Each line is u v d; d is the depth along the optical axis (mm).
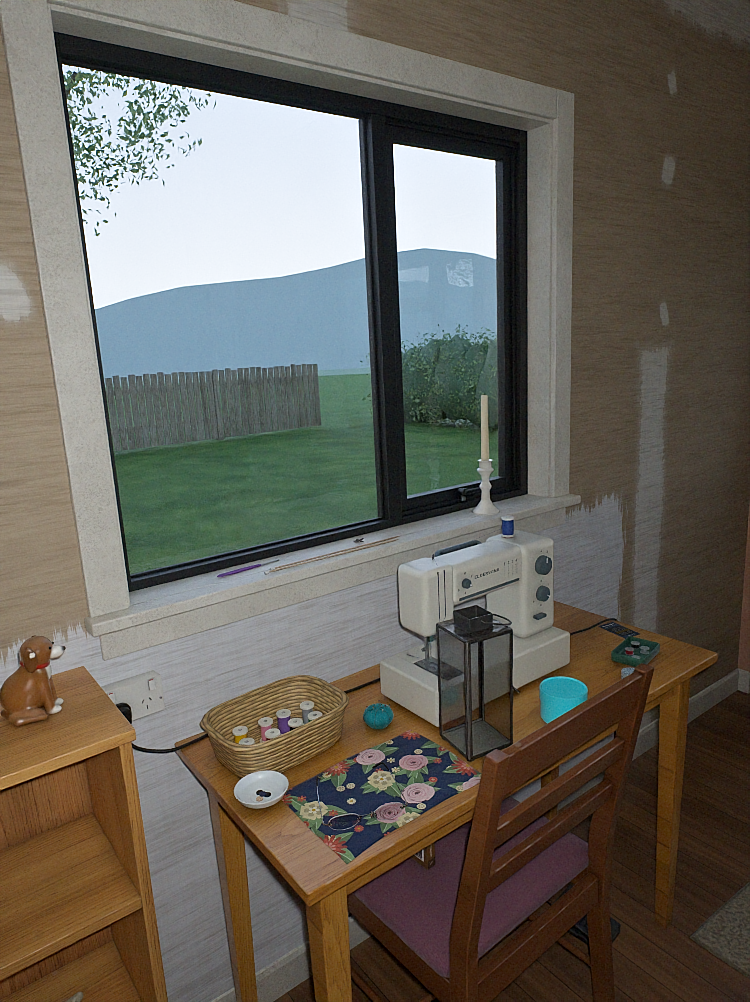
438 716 1305
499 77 1588
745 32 2200
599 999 1437
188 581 1376
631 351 2080
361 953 1703
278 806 1120
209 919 1465
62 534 1172
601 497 2097
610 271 1963
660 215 2068
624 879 1892
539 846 1184
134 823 1022
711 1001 1537
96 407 1160
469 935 1094
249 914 1384
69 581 1190
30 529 1140
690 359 2286
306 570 1424
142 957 1117
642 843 2022
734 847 1989
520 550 1457
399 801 1117
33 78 1036
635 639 1625
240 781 1155
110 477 1191
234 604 1376
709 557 2565
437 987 1196
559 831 1219
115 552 1214
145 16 1117
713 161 2197
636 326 2077
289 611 1473
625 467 2151
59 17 1076
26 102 1035
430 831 1068
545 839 1191
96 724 1013
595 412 2017
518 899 1281
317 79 1376
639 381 2128
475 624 1193
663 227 2086
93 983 1227
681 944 1683
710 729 2581
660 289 2124
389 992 1597
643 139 1966
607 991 1418
